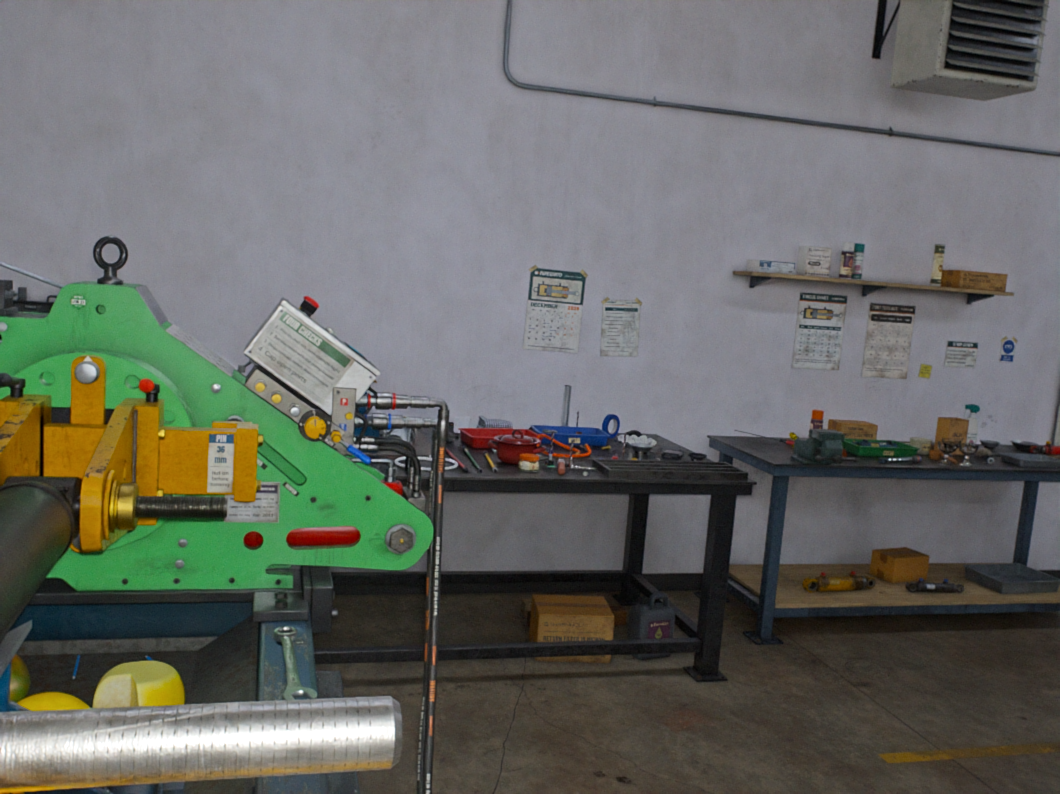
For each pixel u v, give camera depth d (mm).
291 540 2116
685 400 5324
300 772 429
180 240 4550
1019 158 5632
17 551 1156
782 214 5307
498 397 5053
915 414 5710
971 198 5591
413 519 2132
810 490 5607
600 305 5120
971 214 5607
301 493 2061
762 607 4790
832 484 5638
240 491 1877
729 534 4214
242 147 4559
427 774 1993
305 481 2066
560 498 5224
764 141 5217
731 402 5396
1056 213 5752
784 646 4750
